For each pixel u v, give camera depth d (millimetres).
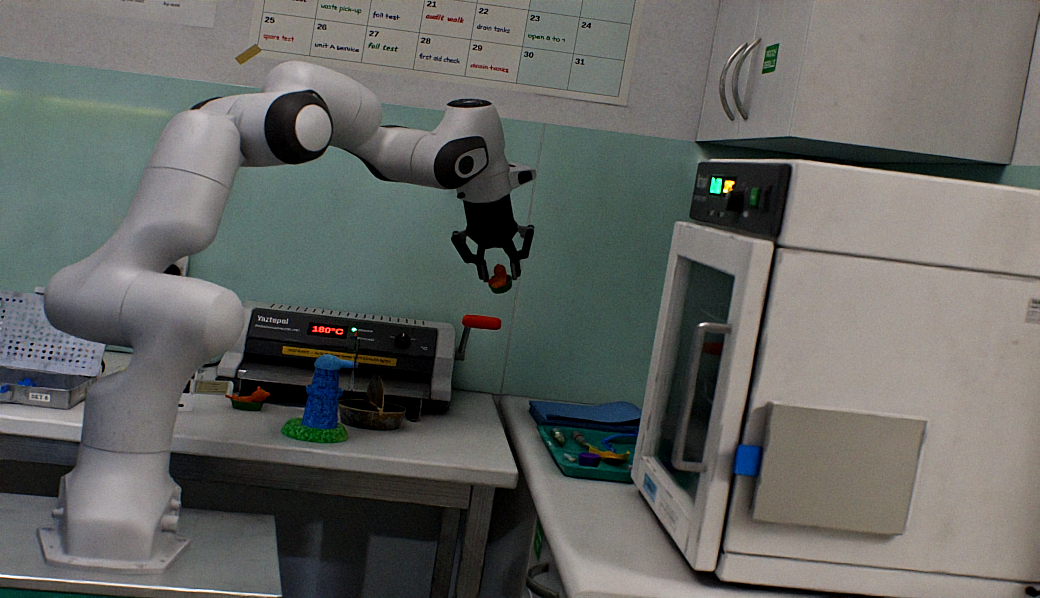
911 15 2186
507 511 2686
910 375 1677
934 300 1668
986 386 1684
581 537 1870
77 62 2846
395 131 2349
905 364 1675
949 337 1675
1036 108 2161
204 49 2859
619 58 2909
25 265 2882
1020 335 1680
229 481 2240
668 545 1883
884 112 2201
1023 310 1676
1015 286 1672
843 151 2510
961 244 1662
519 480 2562
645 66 2916
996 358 1681
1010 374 1684
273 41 2865
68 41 2841
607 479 2244
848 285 1660
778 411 1655
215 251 2902
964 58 2198
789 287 1656
